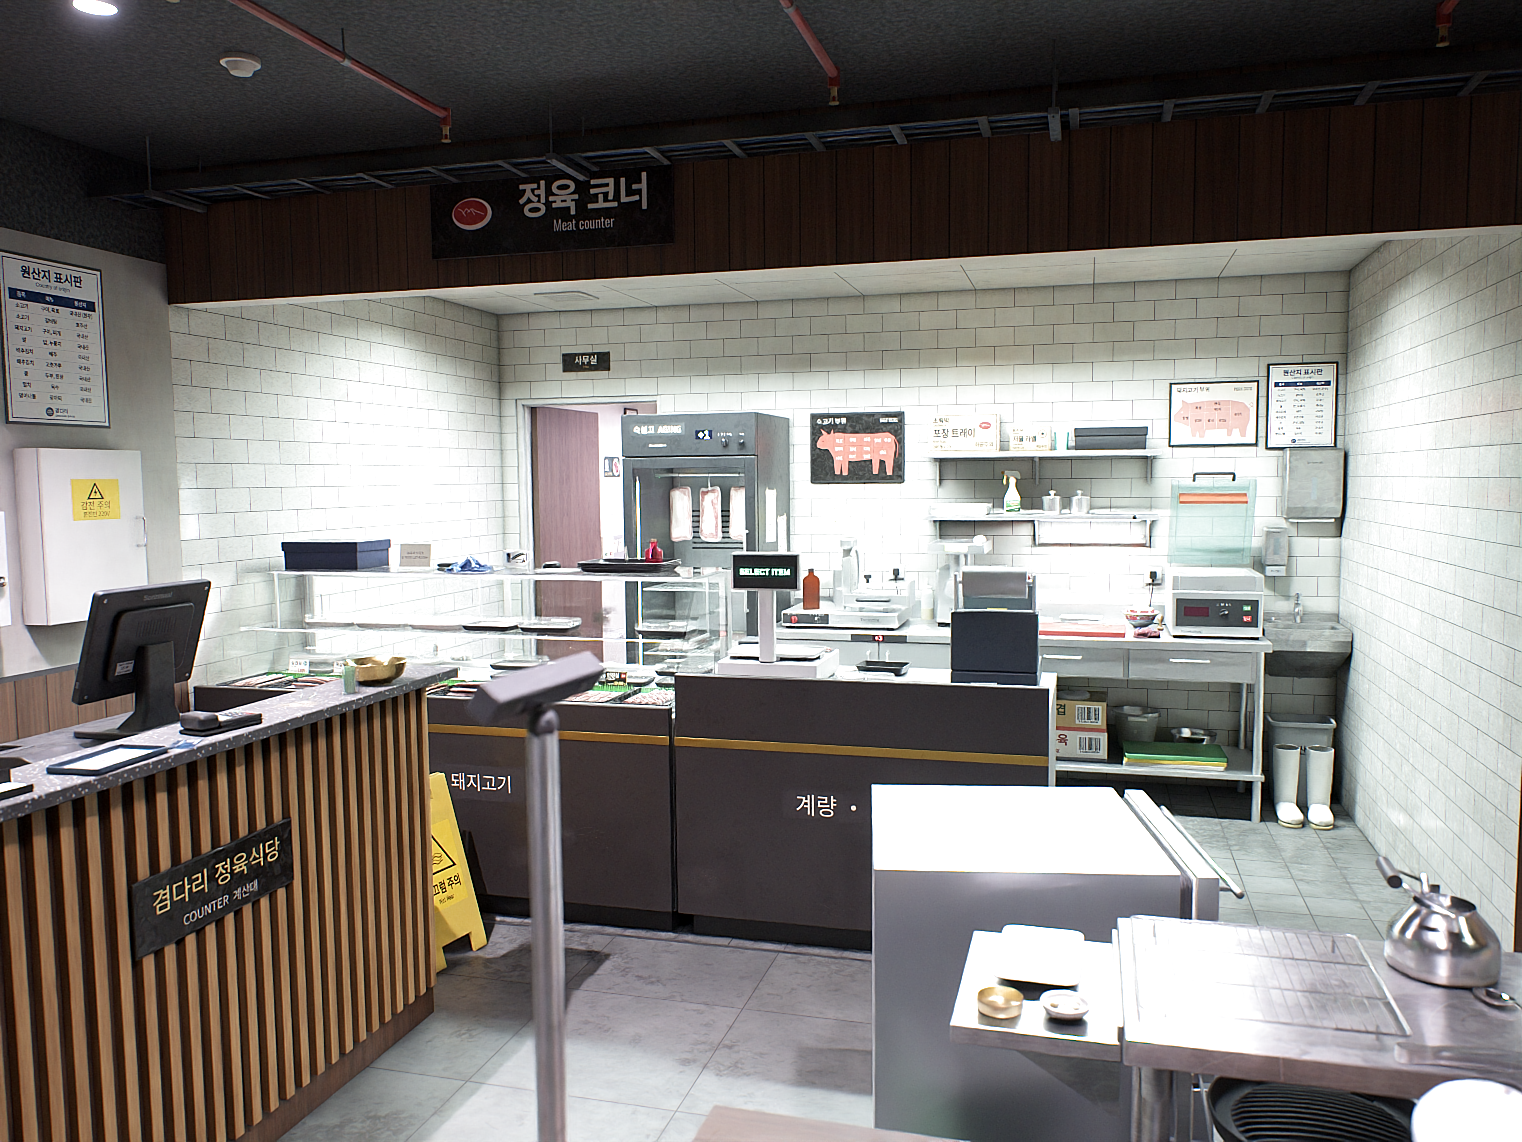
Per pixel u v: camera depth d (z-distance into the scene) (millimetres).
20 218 3831
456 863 4050
